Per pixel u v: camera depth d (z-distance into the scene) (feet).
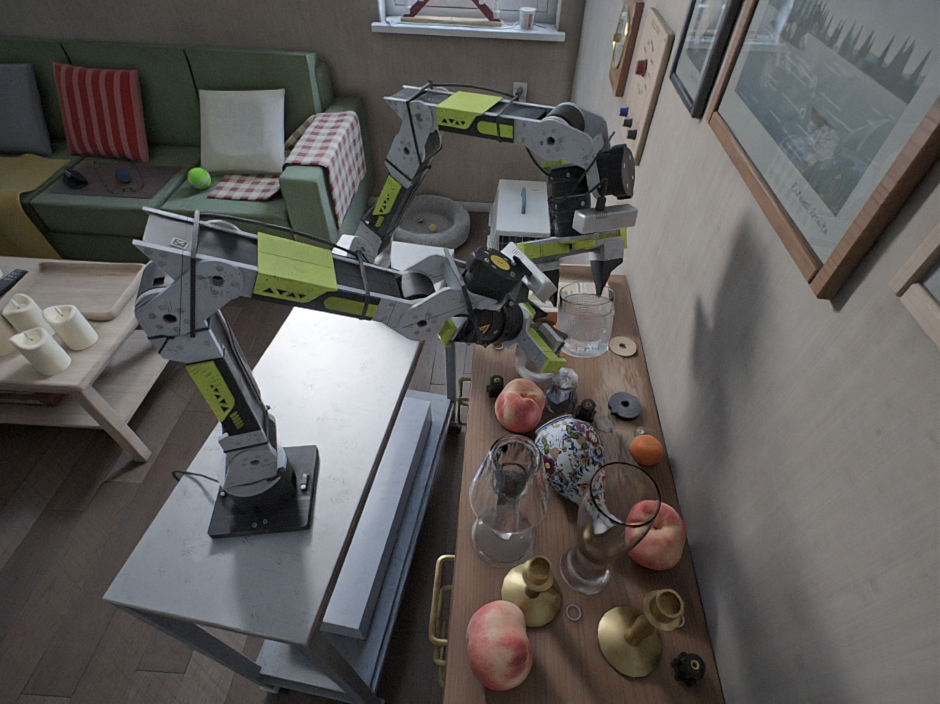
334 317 3.408
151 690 4.117
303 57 6.792
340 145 6.763
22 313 4.507
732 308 2.127
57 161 7.165
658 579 2.298
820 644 1.467
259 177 7.039
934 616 1.111
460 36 7.200
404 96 2.419
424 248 3.987
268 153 6.915
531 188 8.012
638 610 2.191
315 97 7.218
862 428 1.355
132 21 7.288
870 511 1.310
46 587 4.631
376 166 8.773
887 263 1.304
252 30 7.289
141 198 6.592
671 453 2.714
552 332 2.159
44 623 4.427
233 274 1.452
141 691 4.110
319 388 2.982
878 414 1.303
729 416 2.096
